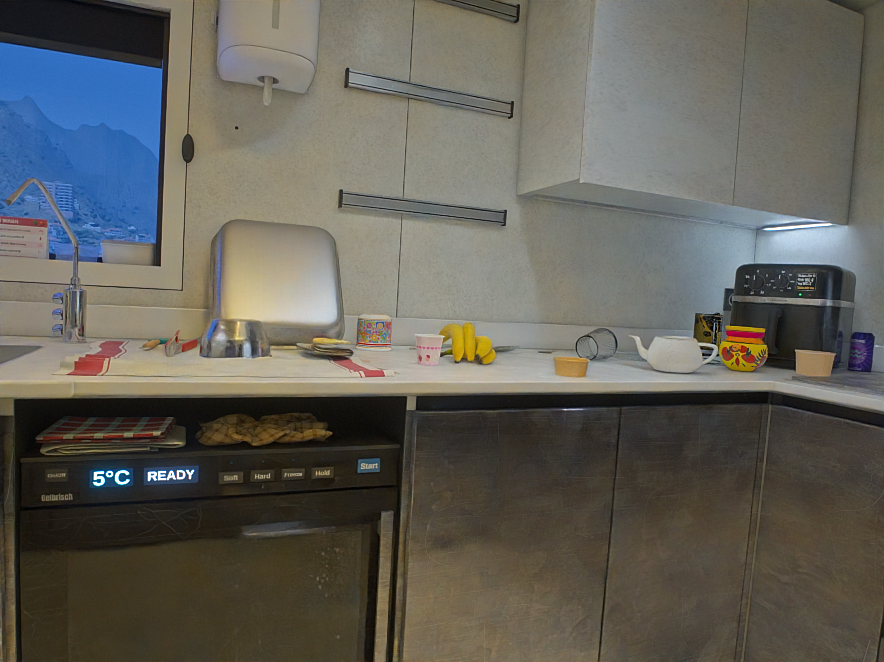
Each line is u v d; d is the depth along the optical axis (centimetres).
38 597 87.4
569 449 117.4
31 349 119.7
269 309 137.4
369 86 161.2
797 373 158.0
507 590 114.8
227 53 134.0
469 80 173.8
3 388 79.6
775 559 135.2
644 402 128.0
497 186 180.2
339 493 103.9
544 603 118.4
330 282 147.1
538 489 115.4
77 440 89.2
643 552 127.1
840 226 192.6
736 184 169.9
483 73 175.3
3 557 83.6
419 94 166.6
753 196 172.8
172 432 101.5
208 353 116.0
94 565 94.2
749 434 136.2
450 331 140.5
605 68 149.8
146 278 146.0
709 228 213.6
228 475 96.6
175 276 148.5
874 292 182.0
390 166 167.1
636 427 123.3
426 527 107.0
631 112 153.9
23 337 133.2
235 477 97.0
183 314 148.7
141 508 92.0
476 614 112.6
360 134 163.1
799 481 130.5
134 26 144.0
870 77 184.2
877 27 182.2
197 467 95.0
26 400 89.0
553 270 190.2
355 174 163.6
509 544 114.0
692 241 211.1
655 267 205.7
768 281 172.7
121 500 91.1
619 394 125.3
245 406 132.6
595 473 120.3
